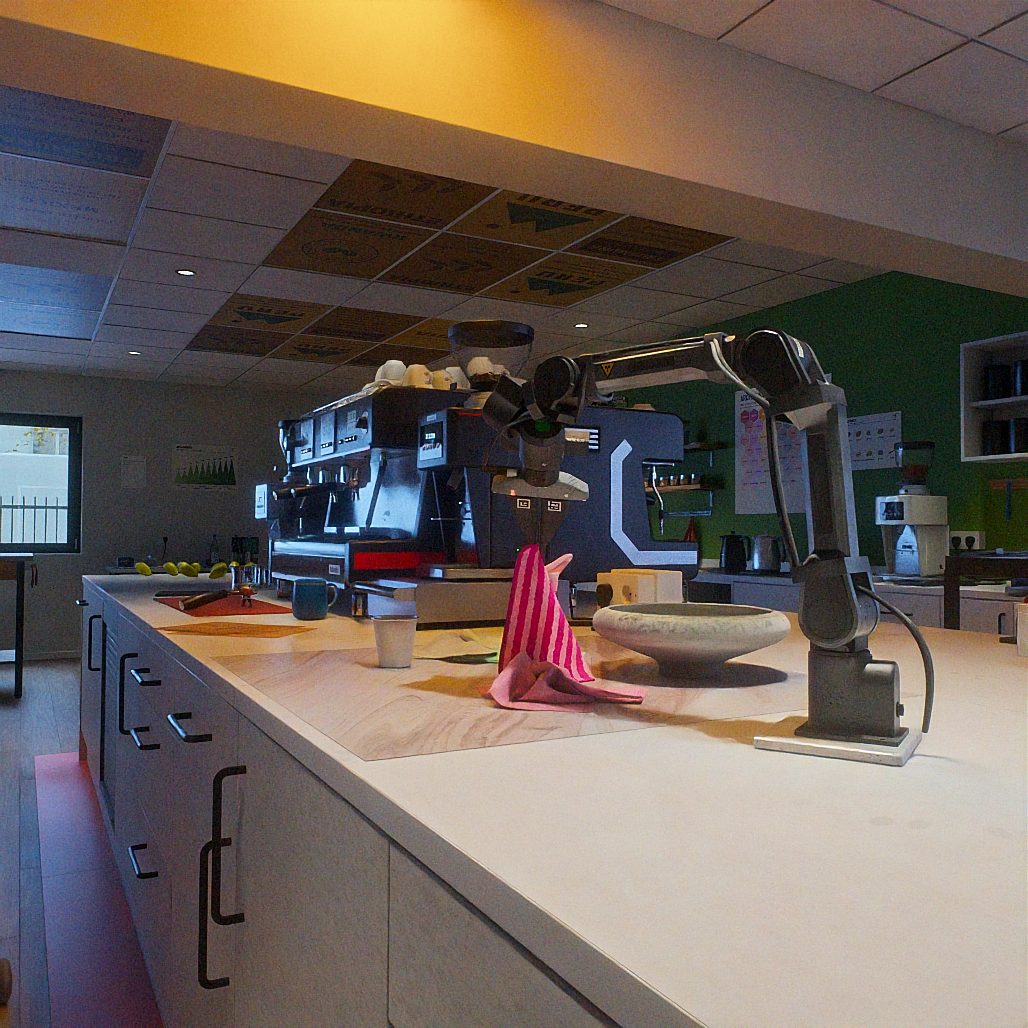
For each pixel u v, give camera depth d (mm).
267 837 1133
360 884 827
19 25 1763
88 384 8160
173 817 1805
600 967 477
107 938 2507
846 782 808
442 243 4397
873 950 481
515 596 1330
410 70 2129
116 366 7674
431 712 1106
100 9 1815
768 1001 428
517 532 2198
